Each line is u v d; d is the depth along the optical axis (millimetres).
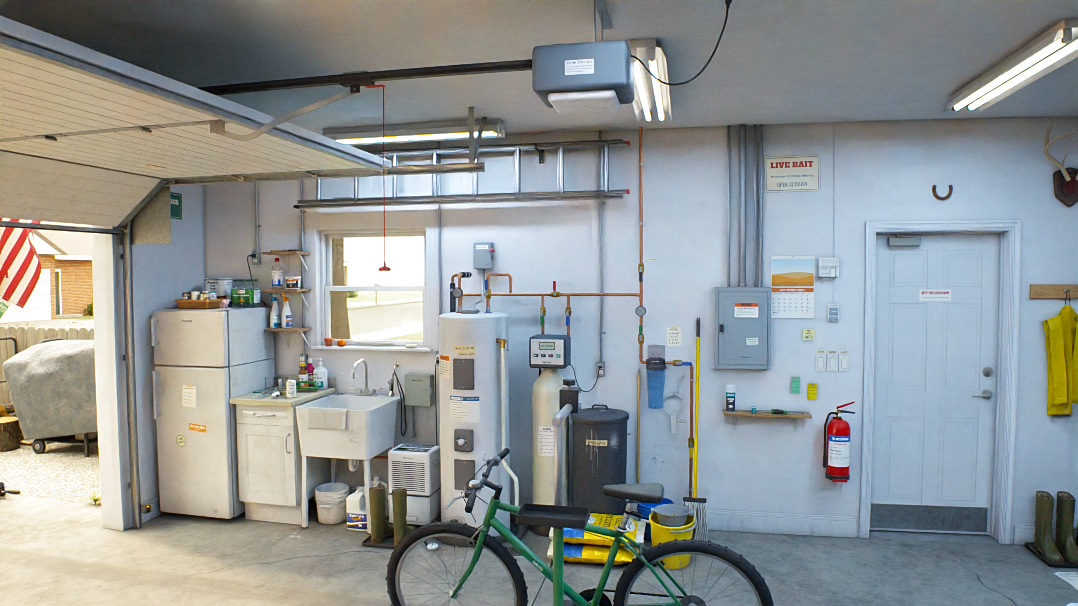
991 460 4449
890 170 4421
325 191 5281
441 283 5106
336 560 4240
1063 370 4145
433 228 5104
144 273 4893
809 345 4570
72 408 6479
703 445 4742
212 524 4832
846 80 3500
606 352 4863
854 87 3630
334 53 3068
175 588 3806
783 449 4629
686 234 4717
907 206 4406
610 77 2356
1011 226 4261
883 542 4436
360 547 4452
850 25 2711
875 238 4455
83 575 3934
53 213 4003
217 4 2470
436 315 5123
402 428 5214
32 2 2374
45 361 6526
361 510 4735
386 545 4435
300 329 5191
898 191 4415
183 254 5291
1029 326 4271
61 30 2667
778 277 4589
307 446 4725
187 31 2738
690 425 4670
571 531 4165
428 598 3739
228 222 5474
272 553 4335
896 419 4575
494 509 2986
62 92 2327
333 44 2946
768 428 4645
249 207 5428
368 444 4639
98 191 4123
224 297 5304
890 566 4060
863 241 4473
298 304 5364
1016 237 4260
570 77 2385
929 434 4529
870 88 3644
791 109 4144
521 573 3029
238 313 4945
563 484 4664
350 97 3843
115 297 4630
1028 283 4264
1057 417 4252
